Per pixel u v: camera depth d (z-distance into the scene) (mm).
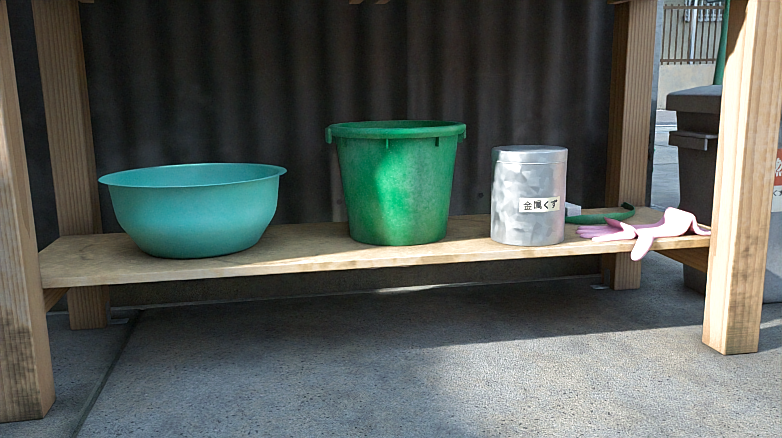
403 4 1346
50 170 1298
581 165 1479
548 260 1529
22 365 899
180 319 1300
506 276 1519
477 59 1394
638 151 1378
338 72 1348
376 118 1378
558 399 948
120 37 1273
